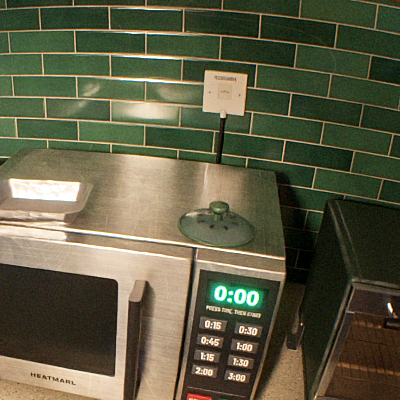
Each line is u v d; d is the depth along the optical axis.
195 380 0.764
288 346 0.957
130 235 0.703
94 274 0.716
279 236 0.682
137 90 1.007
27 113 1.121
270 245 0.663
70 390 0.873
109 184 0.849
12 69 1.068
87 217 0.753
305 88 0.880
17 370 0.888
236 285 0.645
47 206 0.788
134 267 0.686
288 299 1.083
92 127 1.091
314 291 0.864
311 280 0.903
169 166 0.906
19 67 1.060
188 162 0.920
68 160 0.952
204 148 1.031
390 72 0.793
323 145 0.931
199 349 0.724
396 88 0.805
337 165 0.942
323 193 0.988
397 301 0.610
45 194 0.807
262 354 0.695
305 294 0.945
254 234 0.684
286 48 0.849
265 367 0.918
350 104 0.861
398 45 0.758
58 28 0.980
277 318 1.032
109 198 0.803
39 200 0.808
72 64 1.019
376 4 0.732
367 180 0.933
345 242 0.713
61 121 1.106
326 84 0.859
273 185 0.826
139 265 0.682
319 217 1.022
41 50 1.021
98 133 1.094
